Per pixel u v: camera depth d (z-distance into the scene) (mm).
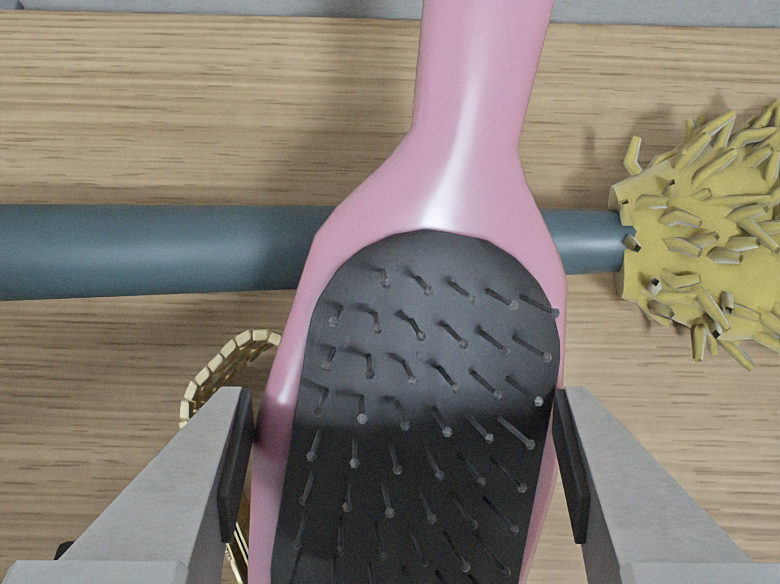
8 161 299
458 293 196
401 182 196
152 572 145
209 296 289
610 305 290
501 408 200
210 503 170
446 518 201
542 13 196
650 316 263
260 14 350
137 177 298
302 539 199
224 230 254
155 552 155
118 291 257
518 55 195
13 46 309
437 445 199
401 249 194
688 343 287
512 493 204
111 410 280
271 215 257
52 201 296
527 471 204
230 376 274
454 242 195
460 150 195
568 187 299
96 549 156
